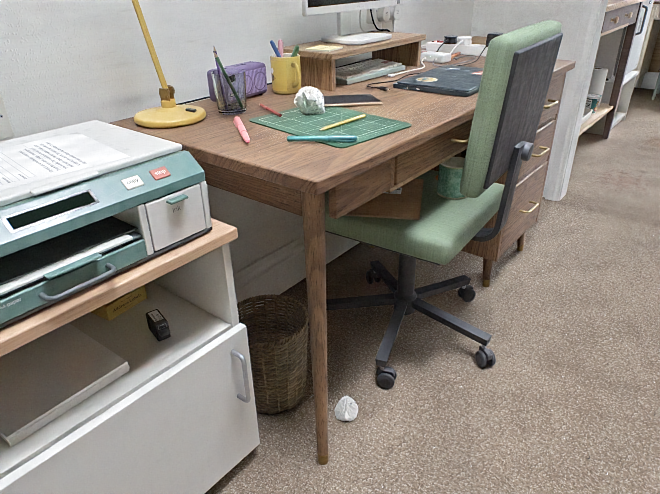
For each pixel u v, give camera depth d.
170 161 0.857
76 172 0.775
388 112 1.200
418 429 1.315
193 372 0.972
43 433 0.816
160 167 0.838
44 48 1.047
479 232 1.384
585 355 1.550
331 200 0.930
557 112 1.851
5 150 0.874
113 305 1.072
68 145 0.893
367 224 1.313
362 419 1.347
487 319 1.715
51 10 1.037
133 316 1.087
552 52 1.213
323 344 1.069
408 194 1.442
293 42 1.590
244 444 1.171
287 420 1.348
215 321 1.067
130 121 1.170
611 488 1.158
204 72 1.366
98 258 0.753
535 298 1.817
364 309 1.777
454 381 1.463
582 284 1.890
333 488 1.171
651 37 4.312
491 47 0.989
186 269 1.085
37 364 0.927
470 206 1.379
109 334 1.035
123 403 0.872
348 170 0.884
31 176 0.762
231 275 1.010
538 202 1.998
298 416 1.360
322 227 0.953
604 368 1.499
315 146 0.983
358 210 1.360
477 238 1.365
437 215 1.332
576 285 1.885
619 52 3.282
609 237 2.207
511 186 1.269
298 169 0.874
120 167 0.813
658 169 2.910
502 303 1.794
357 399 1.409
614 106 3.314
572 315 1.726
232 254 1.646
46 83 1.068
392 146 0.979
